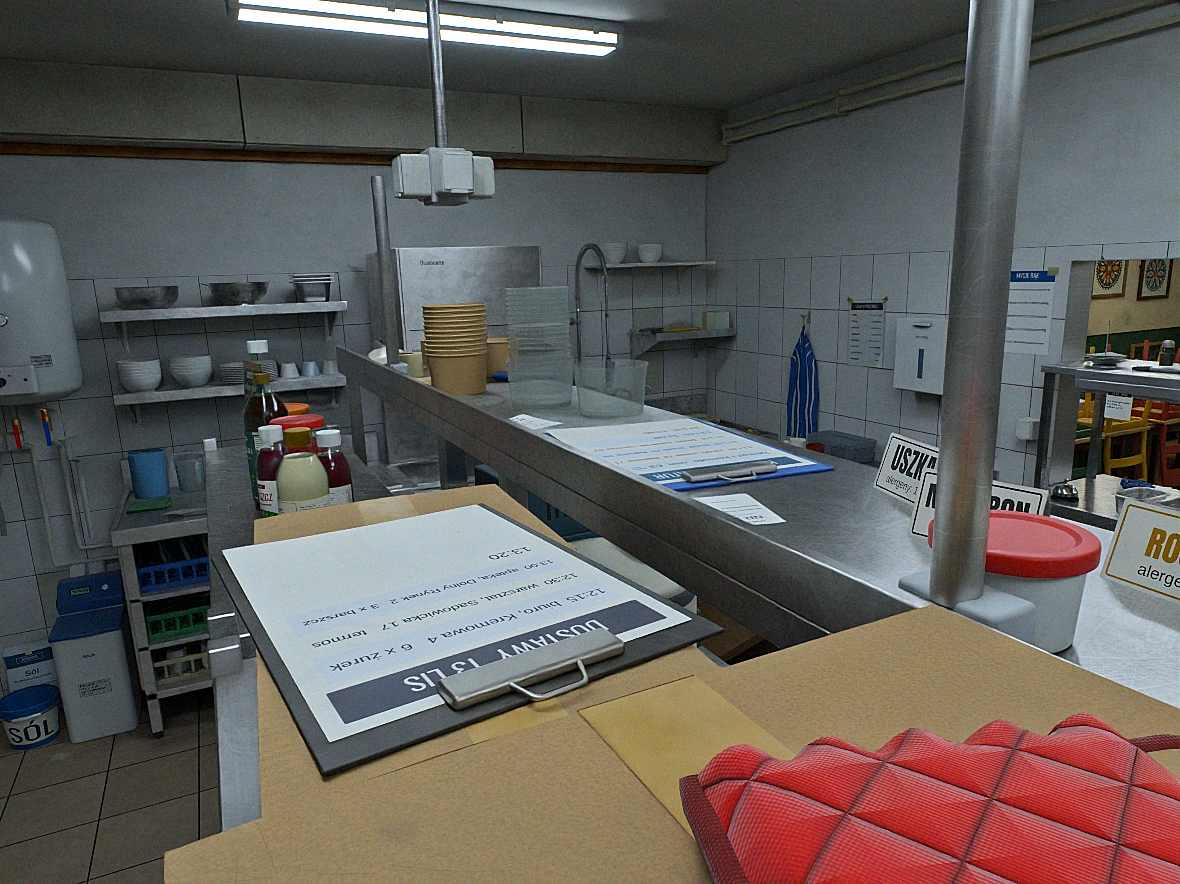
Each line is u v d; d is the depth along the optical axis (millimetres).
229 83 3208
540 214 4111
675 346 4624
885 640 305
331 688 393
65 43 2738
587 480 731
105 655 3089
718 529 545
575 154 3921
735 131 4220
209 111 3196
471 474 4075
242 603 502
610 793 222
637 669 410
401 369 1519
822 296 3782
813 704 263
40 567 3412
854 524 641
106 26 2574
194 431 3579
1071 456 2887
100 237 3286
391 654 427
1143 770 181
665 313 4552
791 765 189
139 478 3340
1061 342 2753
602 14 2613
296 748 352
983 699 263
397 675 404
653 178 4360
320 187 3622
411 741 348
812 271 3823
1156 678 394
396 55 3017
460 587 515
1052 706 257
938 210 3141
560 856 199
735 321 4425
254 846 208
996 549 413
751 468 788
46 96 2956
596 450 918
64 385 3020
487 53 3029
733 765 191
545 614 471
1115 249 2553
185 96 3150
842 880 152
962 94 2981
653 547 632
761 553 503
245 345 3605
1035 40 2706
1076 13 2573
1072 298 2719
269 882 195
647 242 4418
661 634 441
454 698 368
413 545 599
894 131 3285
